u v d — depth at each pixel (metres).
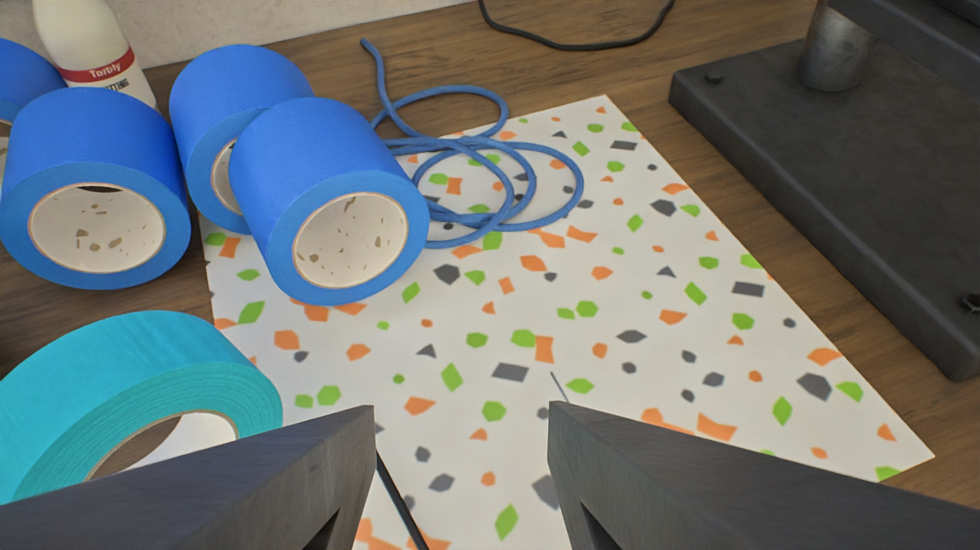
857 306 0.482
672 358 0.454
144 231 0.519
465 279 0.506
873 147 0.545
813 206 0.506
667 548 0.055
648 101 0.656
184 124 0.486
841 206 0.500
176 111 0.505
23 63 0.546
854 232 0.482
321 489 0.073
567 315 0.481
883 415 0.422
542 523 0.382
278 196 0.419
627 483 0.064
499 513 0.386
